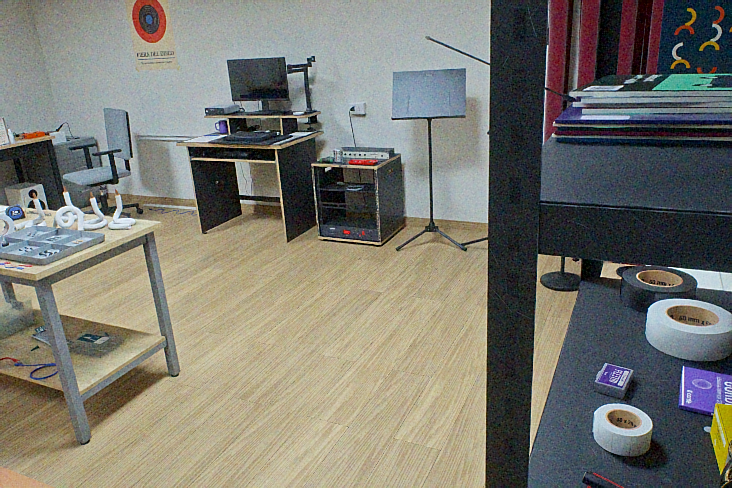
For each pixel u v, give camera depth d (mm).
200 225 4695
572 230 421
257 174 5133
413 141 4396
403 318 3137
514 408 489
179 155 5452
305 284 3651
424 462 2083
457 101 3779
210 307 3418
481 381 2536
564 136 627
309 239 4460
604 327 1068
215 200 4829
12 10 5476
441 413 2342
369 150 4318
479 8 3880
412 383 2554
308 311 3288
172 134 5404
